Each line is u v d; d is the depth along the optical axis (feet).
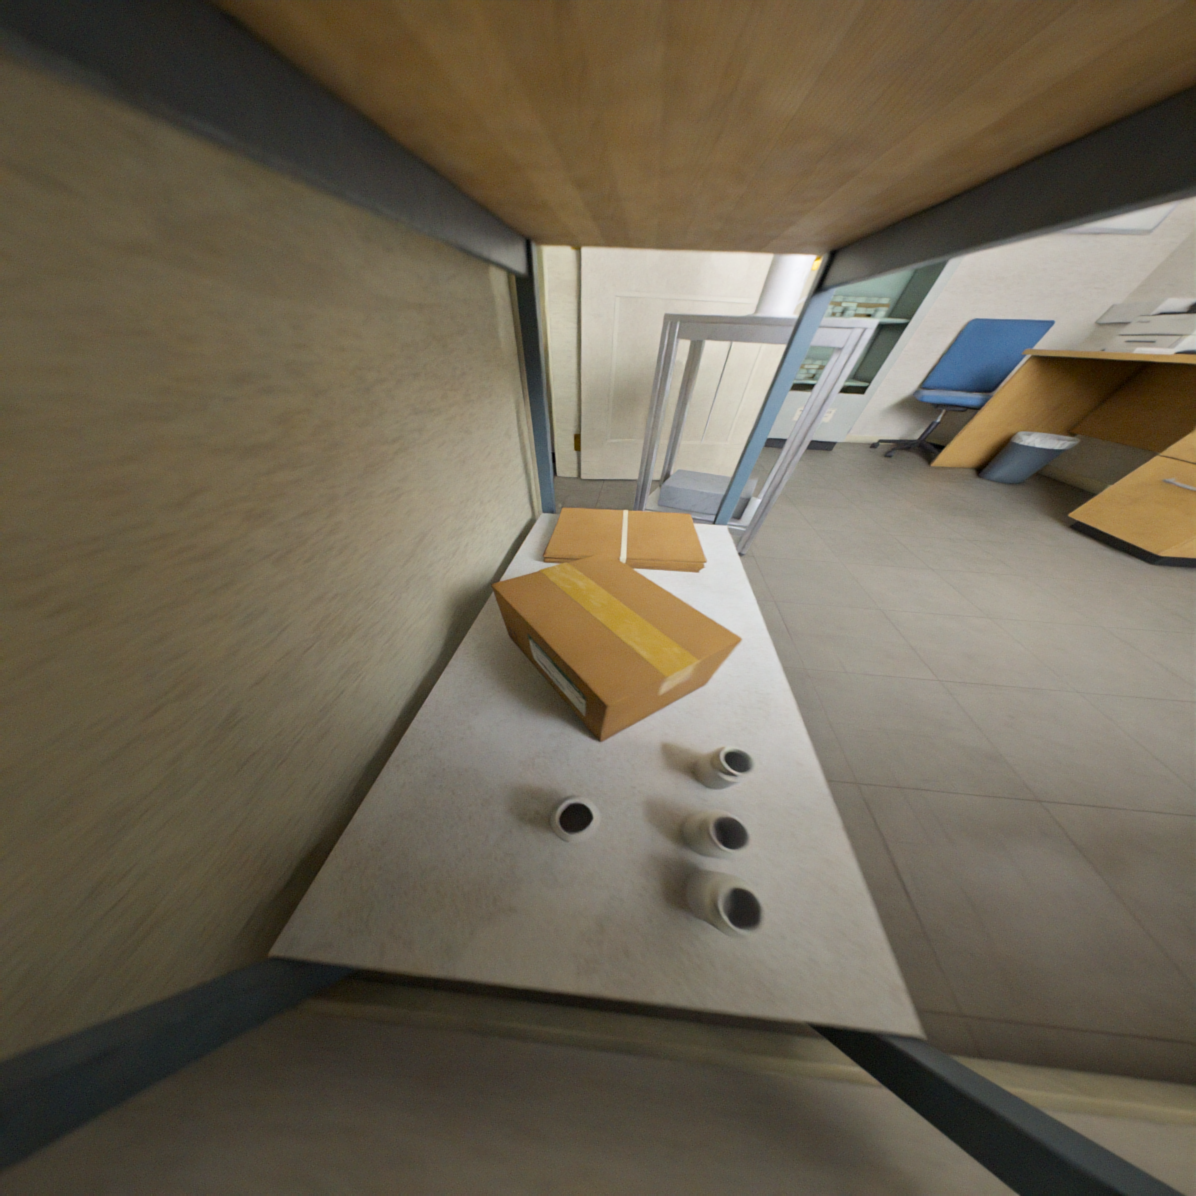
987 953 1.514
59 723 0.606
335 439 1.078
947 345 7.399
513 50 0.573
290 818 1.112
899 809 1.971
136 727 0.709
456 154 0.930
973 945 1.532
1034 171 0.811
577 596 1.469
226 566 0.829
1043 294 6.638
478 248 1.320
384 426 1.277
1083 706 2.596
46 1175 0.612
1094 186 0.691
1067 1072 1.256
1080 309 6.763
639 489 3.914
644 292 4.055
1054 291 6.592
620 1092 0.967
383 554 1.370
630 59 0.580
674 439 4.305
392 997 1.278
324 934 0.963
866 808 1.968
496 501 2.460
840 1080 1.119
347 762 1.335
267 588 0.934
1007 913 1.624
